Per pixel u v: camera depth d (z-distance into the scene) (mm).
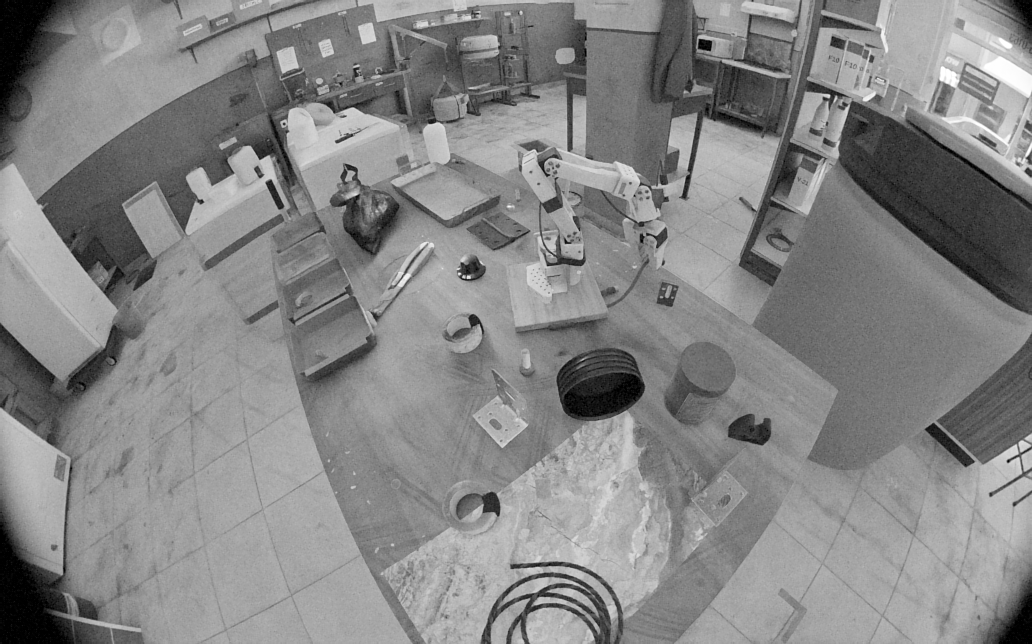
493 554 344
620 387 468
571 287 617
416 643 270
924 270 542
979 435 754
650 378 499
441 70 4221
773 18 2714
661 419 452
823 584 767
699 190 2608
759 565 880
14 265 692
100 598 546
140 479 1062
